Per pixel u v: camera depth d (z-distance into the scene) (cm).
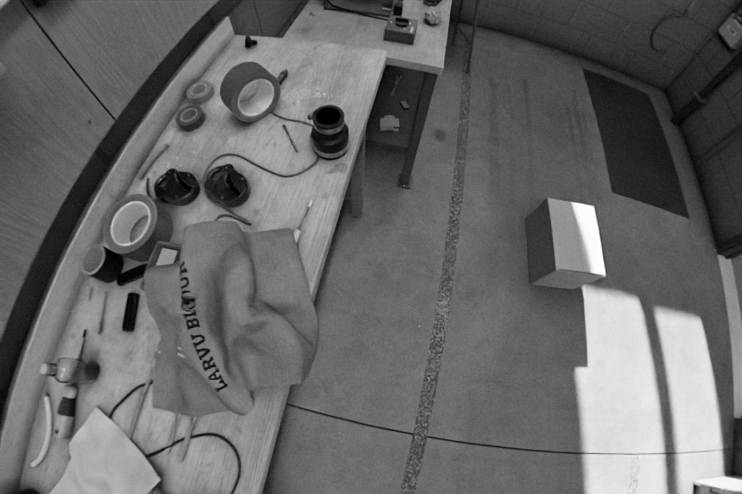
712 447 99.5
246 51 70.6
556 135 173.9
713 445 99.9
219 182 52.1
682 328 126.2
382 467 104.9
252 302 40.3
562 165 164.5
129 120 51.3
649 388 114.8
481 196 153.7
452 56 199.9
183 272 32.7
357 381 118.2
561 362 121.3
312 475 102.9
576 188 158.4
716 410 107.2
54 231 40.2
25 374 34.5
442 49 92.3
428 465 105.3
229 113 61.7
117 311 44.4
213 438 37.9
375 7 100.2
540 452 106.2
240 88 51.6
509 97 185.2
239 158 56.9
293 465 104.2
